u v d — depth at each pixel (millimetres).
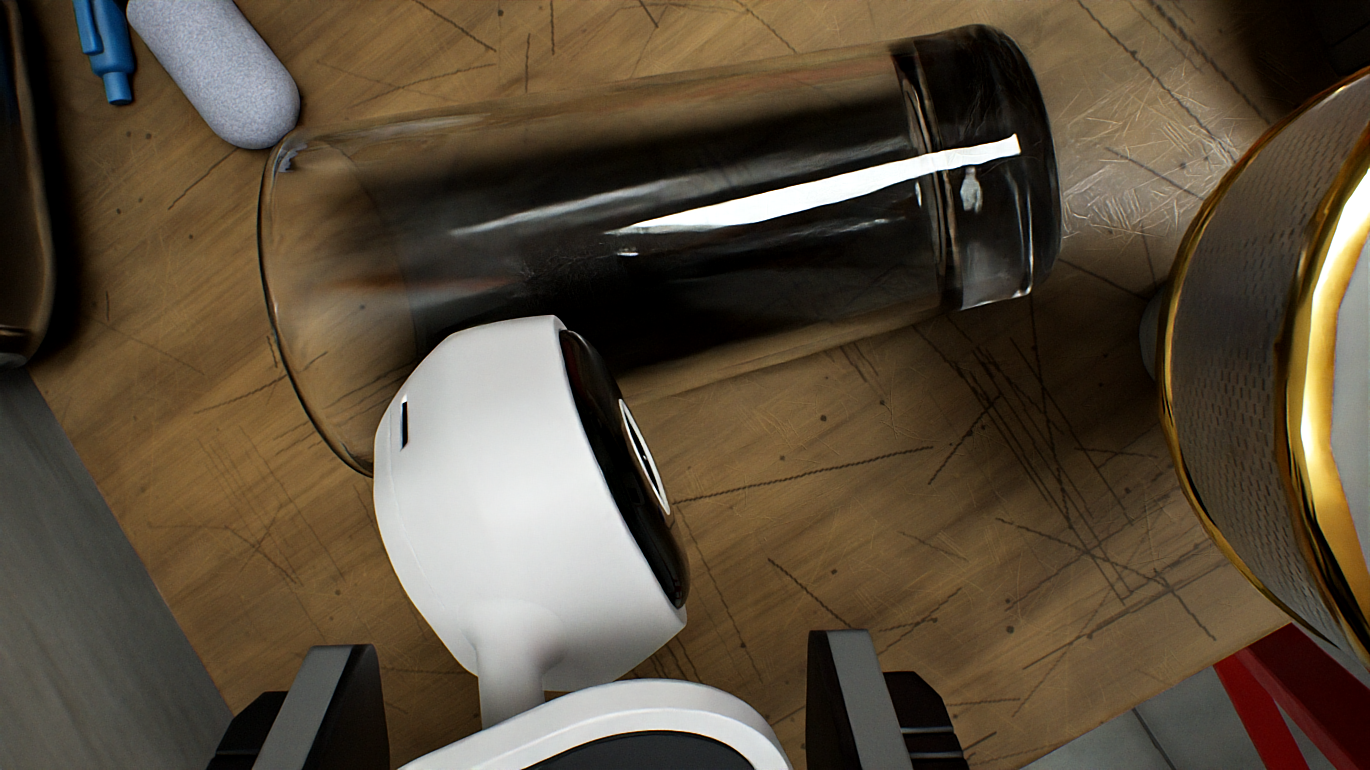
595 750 108
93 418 352
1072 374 291
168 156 343
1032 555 295
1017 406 294
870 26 298
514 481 144
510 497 144
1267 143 144
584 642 153
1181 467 148
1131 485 289
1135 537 290
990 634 298
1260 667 650
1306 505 96
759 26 304
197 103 314
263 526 341
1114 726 1156
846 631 134
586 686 160
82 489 393
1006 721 298
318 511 337
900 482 301
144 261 346
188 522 347
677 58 309
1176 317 146
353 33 328
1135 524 290
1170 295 148
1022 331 293
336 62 330
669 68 310
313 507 338
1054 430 293
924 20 295
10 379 394
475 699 330
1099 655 293
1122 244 287
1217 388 123
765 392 308
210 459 344
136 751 349
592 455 147
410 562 149
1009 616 297
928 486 300
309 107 332
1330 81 276
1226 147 281
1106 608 292
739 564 312
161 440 347
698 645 315
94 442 352
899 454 301
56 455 392
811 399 305
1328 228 95
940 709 127
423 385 161
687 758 111
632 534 151
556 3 315
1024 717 297
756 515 310
